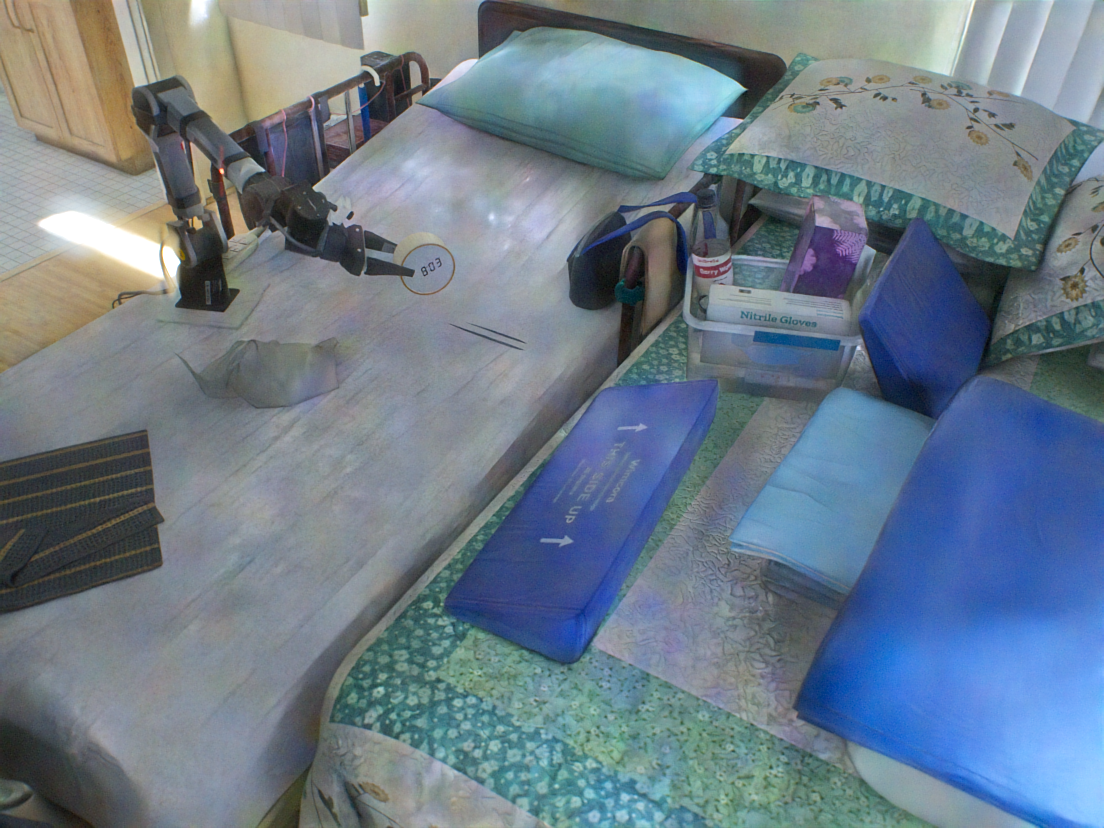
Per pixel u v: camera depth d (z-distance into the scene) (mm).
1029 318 1678
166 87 1553
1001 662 1023
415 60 2489
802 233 1597
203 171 3502
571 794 1039
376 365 1709
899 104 1856
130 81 3561
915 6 2172
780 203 2063
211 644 1218
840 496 1312
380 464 1498
